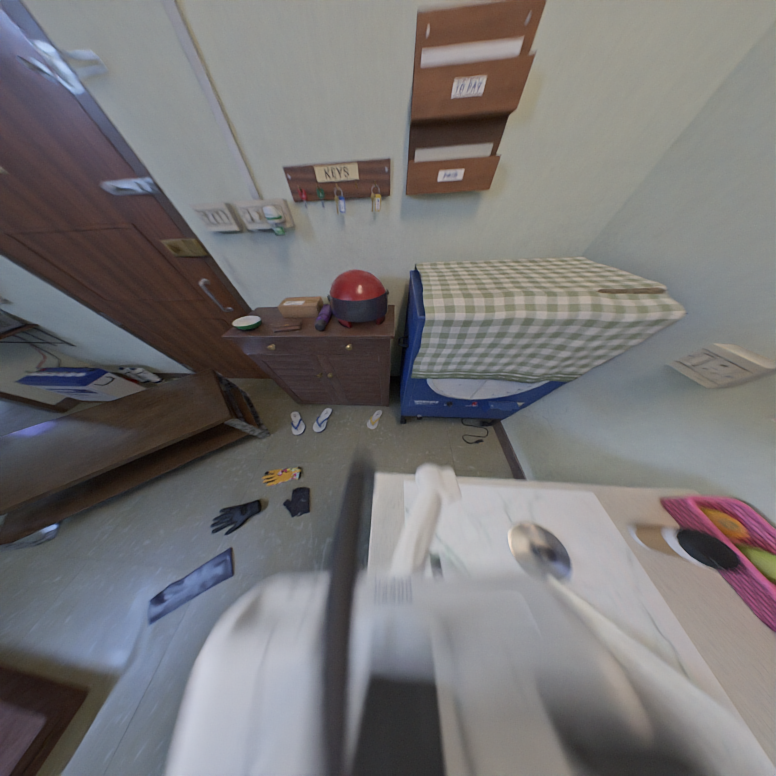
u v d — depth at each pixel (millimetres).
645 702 70
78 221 740
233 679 79
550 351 579
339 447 1266
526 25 389
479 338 549
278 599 123
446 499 213
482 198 621
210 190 641
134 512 1049
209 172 603
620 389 607
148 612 781
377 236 731
